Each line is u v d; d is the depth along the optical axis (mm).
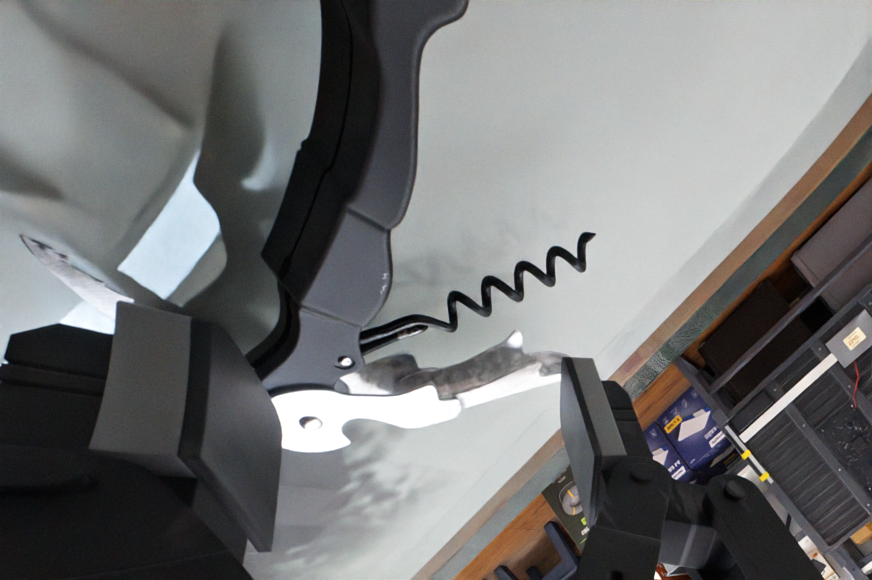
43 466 84
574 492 2193
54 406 97
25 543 79
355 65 107
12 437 93
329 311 125
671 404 2325
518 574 2846
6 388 97
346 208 113
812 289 1852
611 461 117
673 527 116
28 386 99
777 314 1962
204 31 116
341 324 130
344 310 126
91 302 118
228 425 103
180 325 107
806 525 1981
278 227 120
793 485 1969
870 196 1859
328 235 115
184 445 92
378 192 113
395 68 105
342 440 153
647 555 94
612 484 109
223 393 104
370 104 107
